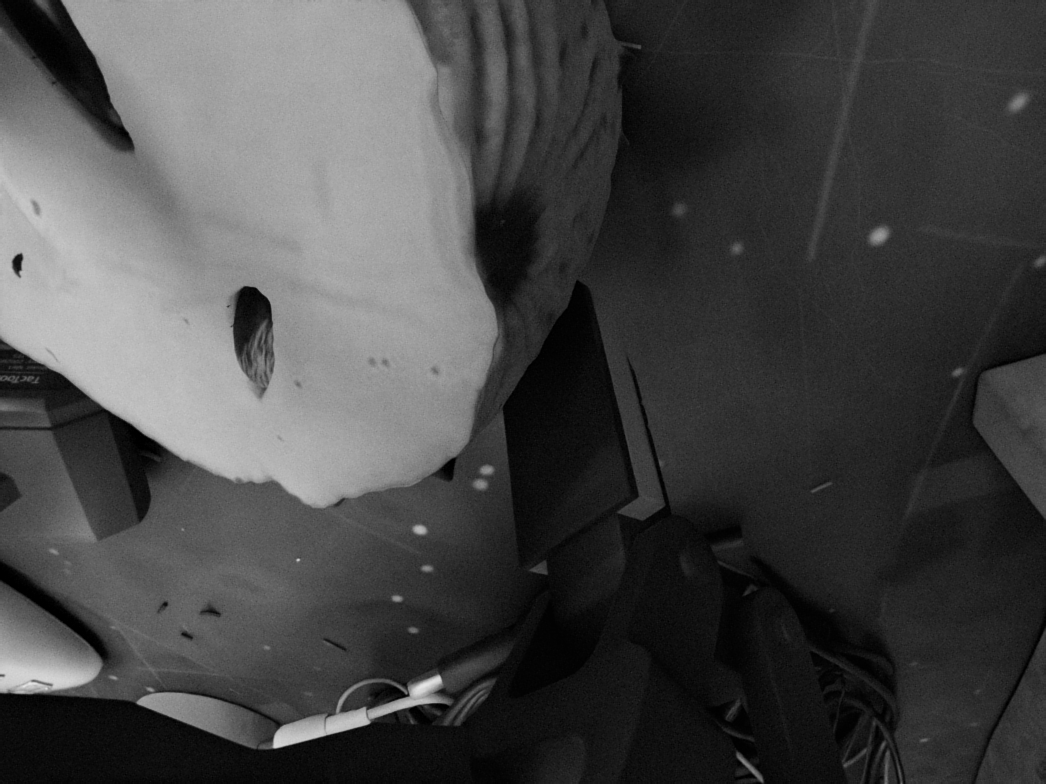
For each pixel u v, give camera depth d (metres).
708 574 0.066
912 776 0.311
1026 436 0.120
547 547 0.079
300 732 0.168
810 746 0.065
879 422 0.146
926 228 0.114
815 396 0.142
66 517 0.139
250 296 0.067
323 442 0.078
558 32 0.057
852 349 0.133
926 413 0.144
